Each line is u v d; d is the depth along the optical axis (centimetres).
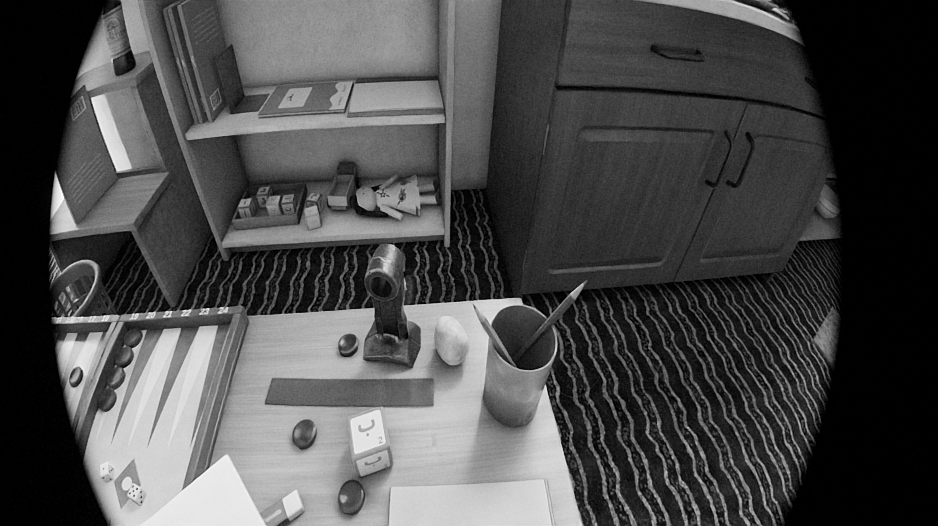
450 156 90.5
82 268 70.9
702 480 63.6
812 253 108.9
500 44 96.8
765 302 93.9
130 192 81.0
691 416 72.5
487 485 35.2
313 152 112.7
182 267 93.5
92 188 76.6
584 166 69.3
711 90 62.0
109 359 41.0
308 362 45.0
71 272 69.6
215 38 84.0
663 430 70.8
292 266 100.4
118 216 74.6
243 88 98.6
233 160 105.7
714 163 71.3
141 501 31.5
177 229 91.7
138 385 40.5
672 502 61.5
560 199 73.1
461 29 98.1
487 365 38.3
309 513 33.7
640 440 69.6
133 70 75.1
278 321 49.1
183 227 94.5
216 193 95.6
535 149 72.7
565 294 95.3
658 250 84.1
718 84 61.4
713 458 66.3
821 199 106.1
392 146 114.4
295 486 35.3
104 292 70.7
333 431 39.4
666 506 61.1
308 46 95.2
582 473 65.7
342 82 97.3
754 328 87.8
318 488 35.4
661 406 74.3
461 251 105.7
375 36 95.9
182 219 94.1
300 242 100.6
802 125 67.1
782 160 72.2
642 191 73.9
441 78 93.9
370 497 35.0
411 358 45.0
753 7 52.3
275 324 48.7
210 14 81.0
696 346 84.4
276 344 46.6
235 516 18.6
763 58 58.6
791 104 64.2
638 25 55.0
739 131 67.4
